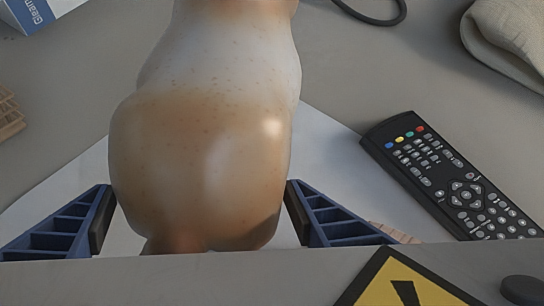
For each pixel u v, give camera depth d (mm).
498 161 415
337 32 468
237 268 69
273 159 136
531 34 444
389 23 471
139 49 442
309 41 460
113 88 421
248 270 68
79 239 118
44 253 111
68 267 68
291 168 397
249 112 133
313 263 70
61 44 438
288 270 69
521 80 452
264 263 70
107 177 382
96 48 439
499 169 412
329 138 412
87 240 124
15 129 391
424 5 492
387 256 72
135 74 429
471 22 454
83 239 120
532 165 416
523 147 424
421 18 484
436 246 76
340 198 387
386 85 443
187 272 67
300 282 66
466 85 450
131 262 69
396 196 392
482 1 452
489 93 448
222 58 142
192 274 67
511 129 431
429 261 72
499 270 70
